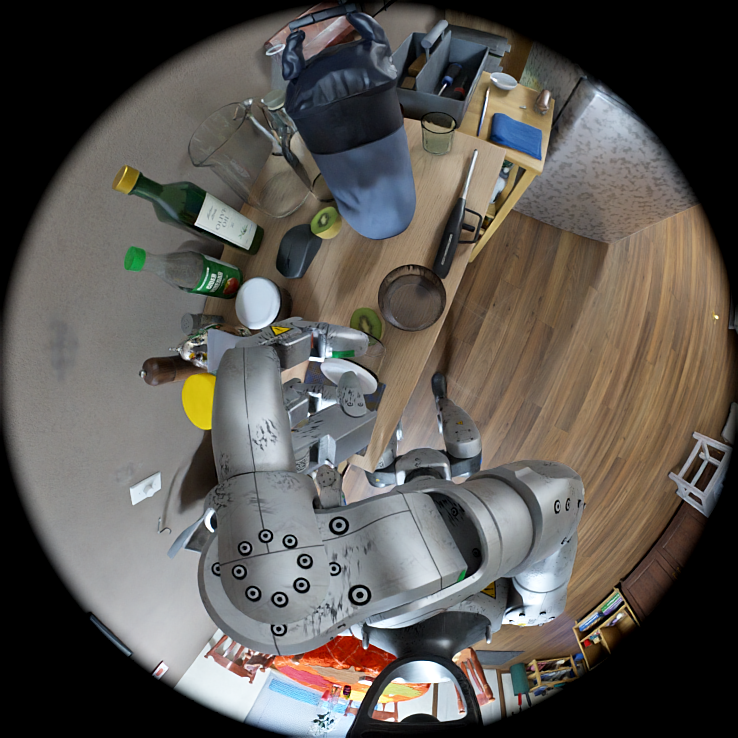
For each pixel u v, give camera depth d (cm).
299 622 5.0
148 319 38.5
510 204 55.9
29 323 14.0
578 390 112.3
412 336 39.6
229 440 9.6
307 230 37.3
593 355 108.2
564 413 115.4
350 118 15.8
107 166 15.9
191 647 88.0
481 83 34.5
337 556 7.1
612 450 110.8
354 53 10.1
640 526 108.3
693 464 91.7
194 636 92.0
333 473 53.3
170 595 64.4
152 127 18.1
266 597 5.1
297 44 8.9
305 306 42.0
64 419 23.5
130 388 38.9
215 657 105.2
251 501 7.5
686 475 94.3
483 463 127.1
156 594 54.5
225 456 9.3
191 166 30.1
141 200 25.2
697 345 84.9
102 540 32.3
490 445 125.2
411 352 40.0
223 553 6.0
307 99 13.4
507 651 144.5
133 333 35.9
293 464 10.6
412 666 13.2
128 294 31.7
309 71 11.1
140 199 24.9
